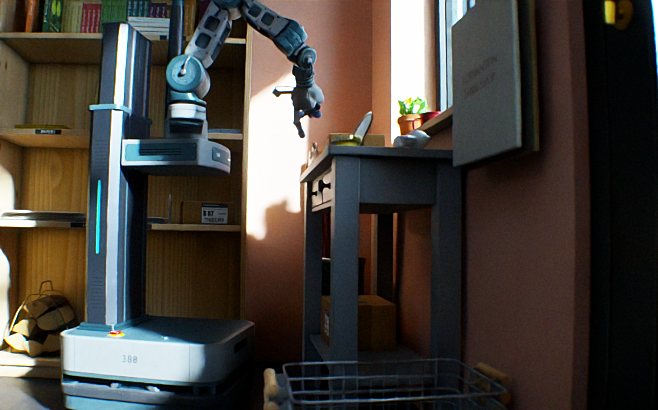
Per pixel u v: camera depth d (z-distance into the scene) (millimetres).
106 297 1565
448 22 2096
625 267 806
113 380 1461
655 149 745
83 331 1534
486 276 1238
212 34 1505
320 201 1680
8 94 2025
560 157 943
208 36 1516
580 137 907
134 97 1699
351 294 1285
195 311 2276
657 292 734
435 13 2141
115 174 1595
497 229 1189
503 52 997
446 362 1310
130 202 1674
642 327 760
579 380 885
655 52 743
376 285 1950
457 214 1333
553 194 965
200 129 1585
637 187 783
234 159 2333
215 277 2296
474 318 1296
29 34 1918
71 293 2203
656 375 728
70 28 2114
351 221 1293
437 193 1341
